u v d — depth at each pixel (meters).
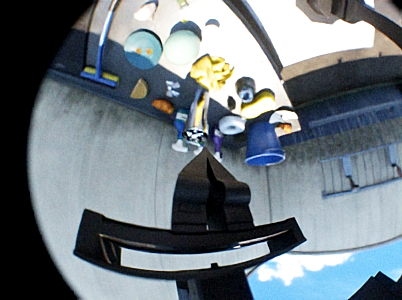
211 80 0.403
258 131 0.765
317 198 1.293
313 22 0.190
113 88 0.263
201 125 0.424
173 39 0.183
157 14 0.124
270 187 1.710
